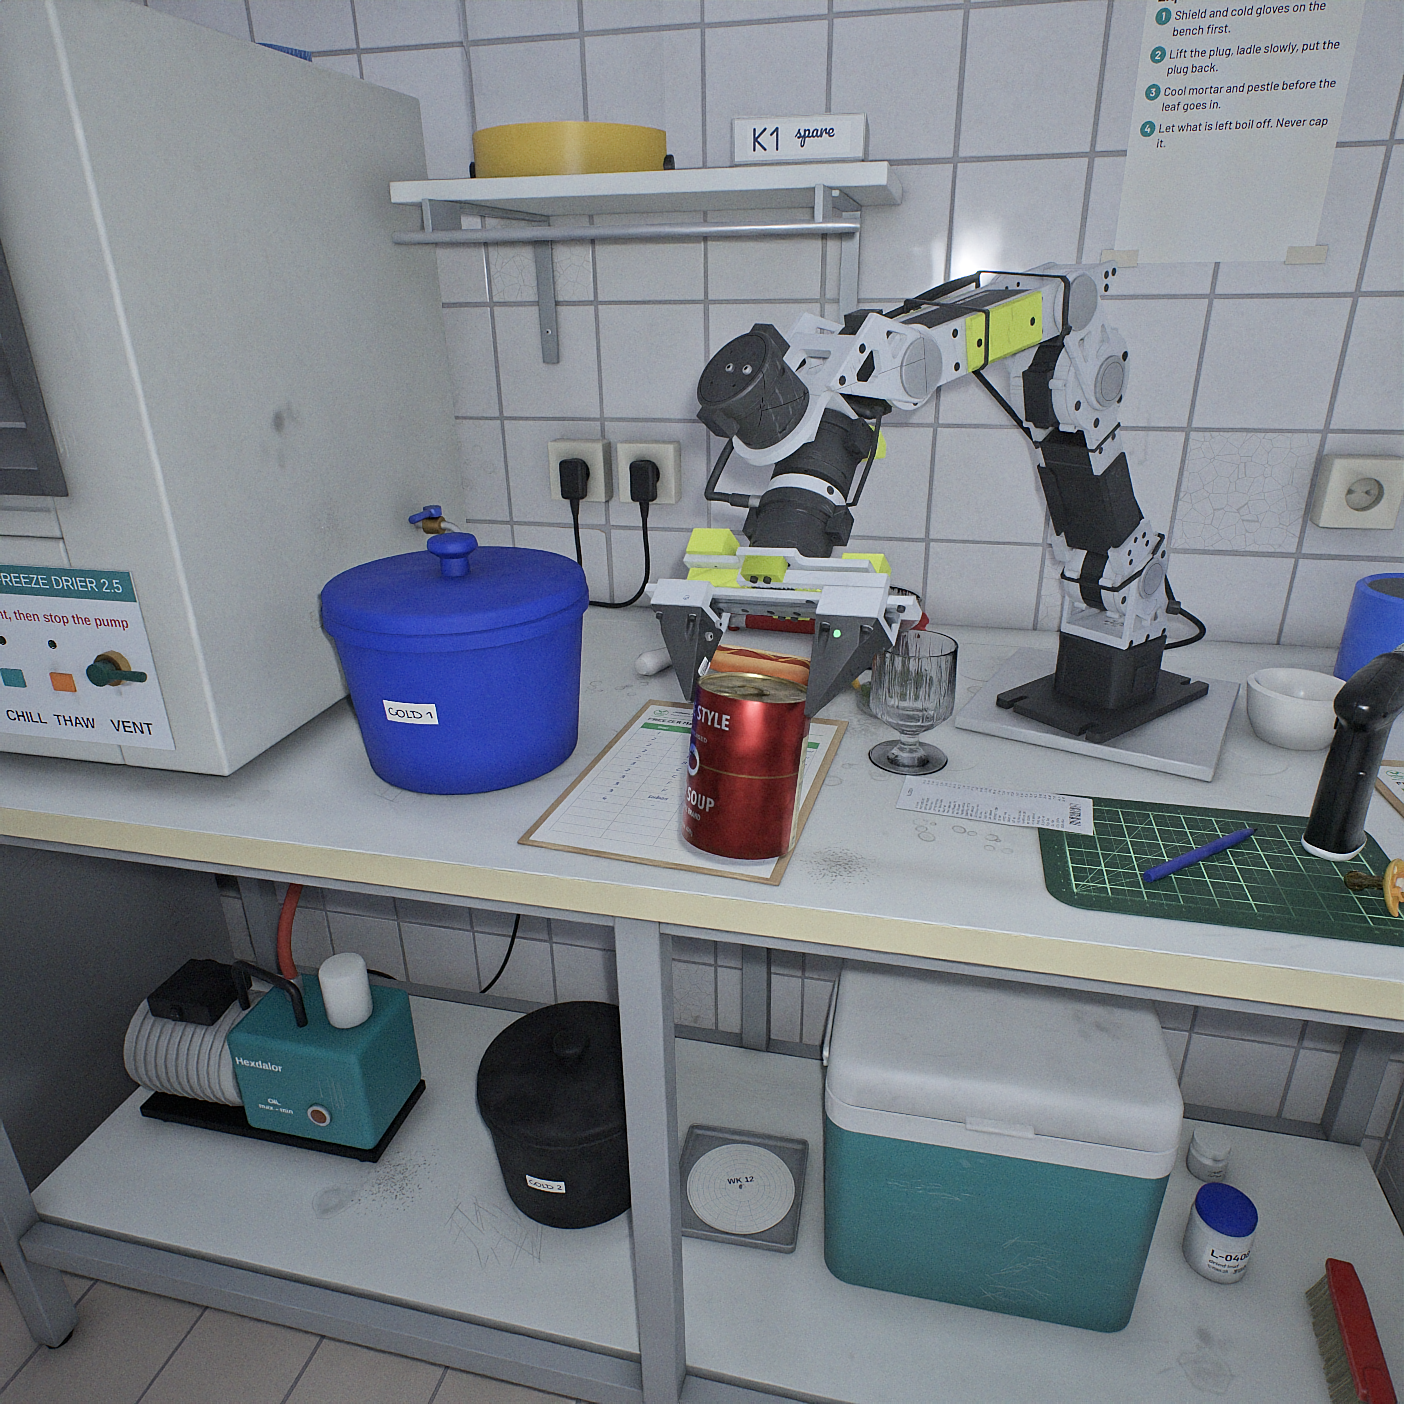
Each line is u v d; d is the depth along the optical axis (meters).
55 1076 1.447
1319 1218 1.252
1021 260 1.157
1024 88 1.093
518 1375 1.114
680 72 1.165
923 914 0.728
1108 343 0.814
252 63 0.864
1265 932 0.702
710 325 1.267
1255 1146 1.357
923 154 1.139
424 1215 1.274
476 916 1.746
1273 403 1.153
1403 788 0.888
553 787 0.921
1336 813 0.763
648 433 1.340
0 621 0.892
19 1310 1.392
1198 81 1.053
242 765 0.923
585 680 1.170
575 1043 1.250
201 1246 1.238
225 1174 1.338
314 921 1.844
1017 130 1.109
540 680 0.889
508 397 1.367
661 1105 0.894
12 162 0.723
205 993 1.359
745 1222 1.253
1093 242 1.133
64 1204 1.297
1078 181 1.114
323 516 1.013
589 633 1.329
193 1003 1.341
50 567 0.855
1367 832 0.821
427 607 0.836
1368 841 0.808
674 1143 0.941
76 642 0.881
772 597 0.663
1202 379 1.161
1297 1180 1.305
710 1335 1.124
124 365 0.765
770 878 0.770
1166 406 1.180
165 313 0.791
